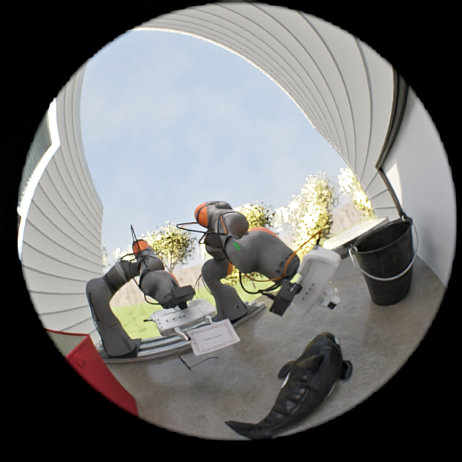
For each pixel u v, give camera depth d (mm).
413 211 149
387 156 216
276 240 327
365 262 263
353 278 504
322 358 119
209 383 163
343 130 615
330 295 181
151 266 455
